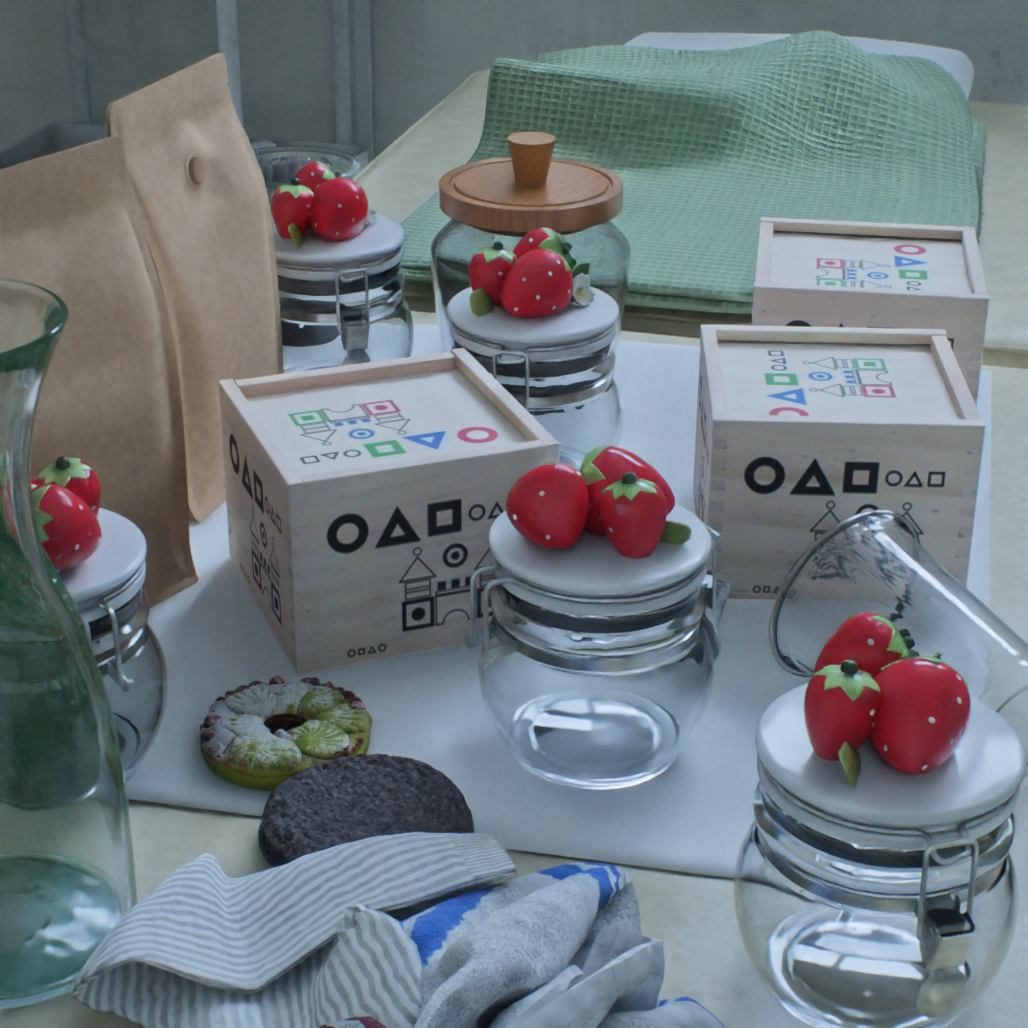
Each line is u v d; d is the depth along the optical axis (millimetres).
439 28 2523
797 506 1056
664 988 792
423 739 952
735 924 829
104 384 1002
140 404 1023
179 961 763
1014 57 2369
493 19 2502
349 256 1249
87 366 994
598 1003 684
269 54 2593
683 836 882
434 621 1019
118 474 1018
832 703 720
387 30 2541
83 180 994
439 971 730
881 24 2390
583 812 899
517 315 1141
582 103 1741
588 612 864
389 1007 733
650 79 1737
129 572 868
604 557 878
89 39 2645
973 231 1316
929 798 716
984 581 1101
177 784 916
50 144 2566
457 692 991
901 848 714
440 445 1020
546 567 871
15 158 2480
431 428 1039
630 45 2008
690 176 1714
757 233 1583
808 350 1148
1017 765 736
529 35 2499
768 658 1024
